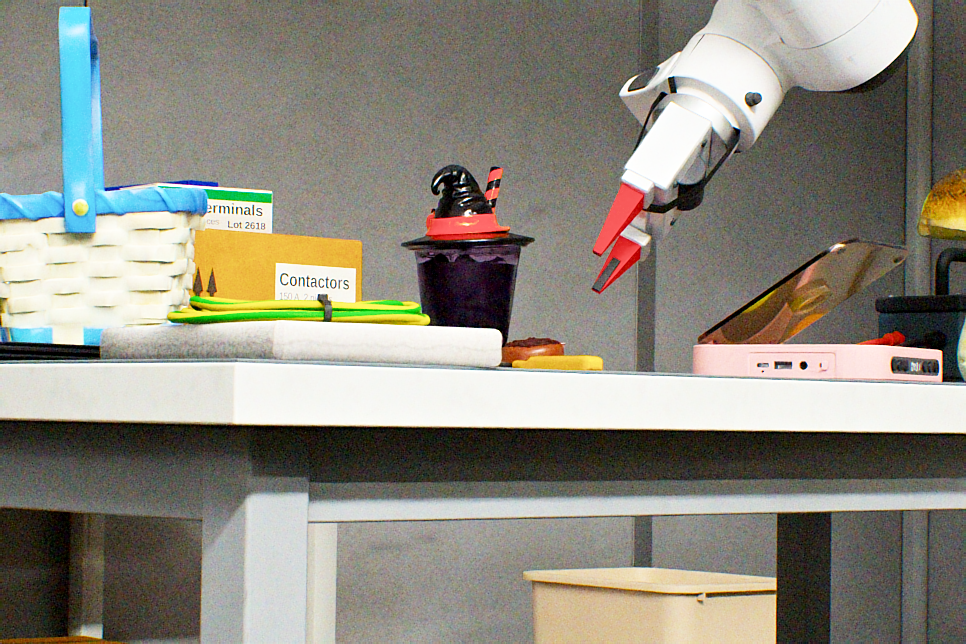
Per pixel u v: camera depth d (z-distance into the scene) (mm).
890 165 5491
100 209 1646
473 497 1394
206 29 4277
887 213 5482
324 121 4444
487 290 2070
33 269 1653
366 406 1285
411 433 1365
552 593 4172
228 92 4305
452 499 1384
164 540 4204
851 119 5405
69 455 1413
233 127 4311
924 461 1660
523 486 1419
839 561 5358
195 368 1255
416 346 1315
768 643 4069
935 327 2208
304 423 1259
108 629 4128
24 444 1446
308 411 1260
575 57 4858
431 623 4593
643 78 2076
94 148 1830
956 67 5484
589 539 4864
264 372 1242
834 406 1530
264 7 4359
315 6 4434
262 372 1241
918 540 5509
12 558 4009
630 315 4948
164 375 1273
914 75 5544
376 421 1289
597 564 4878
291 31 4398
